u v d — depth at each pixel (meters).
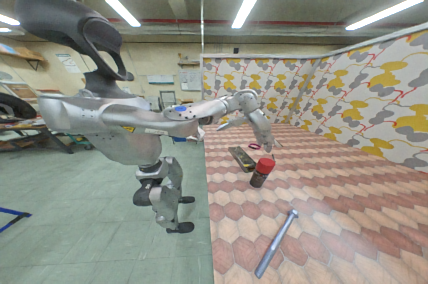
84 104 0.158
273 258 0.206
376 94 0.520
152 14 2.611
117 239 0.725
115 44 0.245
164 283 0.557
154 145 0.375
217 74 0.785
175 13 2.320
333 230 0.247
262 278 0.184
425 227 0.251
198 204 0.946
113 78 0.248
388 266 0.196
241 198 0.322
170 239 0.723
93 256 0.650
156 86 3.968
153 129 0.175
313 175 0.408
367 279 0.183
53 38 0.204
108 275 0.582
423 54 0.407
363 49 0.554
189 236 0.737
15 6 0.162
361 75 0.565
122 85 3.899
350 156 0.524
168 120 0.175
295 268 0.194
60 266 0.614
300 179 0.390
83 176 1.270
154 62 3.514
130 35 3.094
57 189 1.102
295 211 0.271
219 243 0.227
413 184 0.366
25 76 3.131
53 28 0.173
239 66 0.761
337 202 0.309
